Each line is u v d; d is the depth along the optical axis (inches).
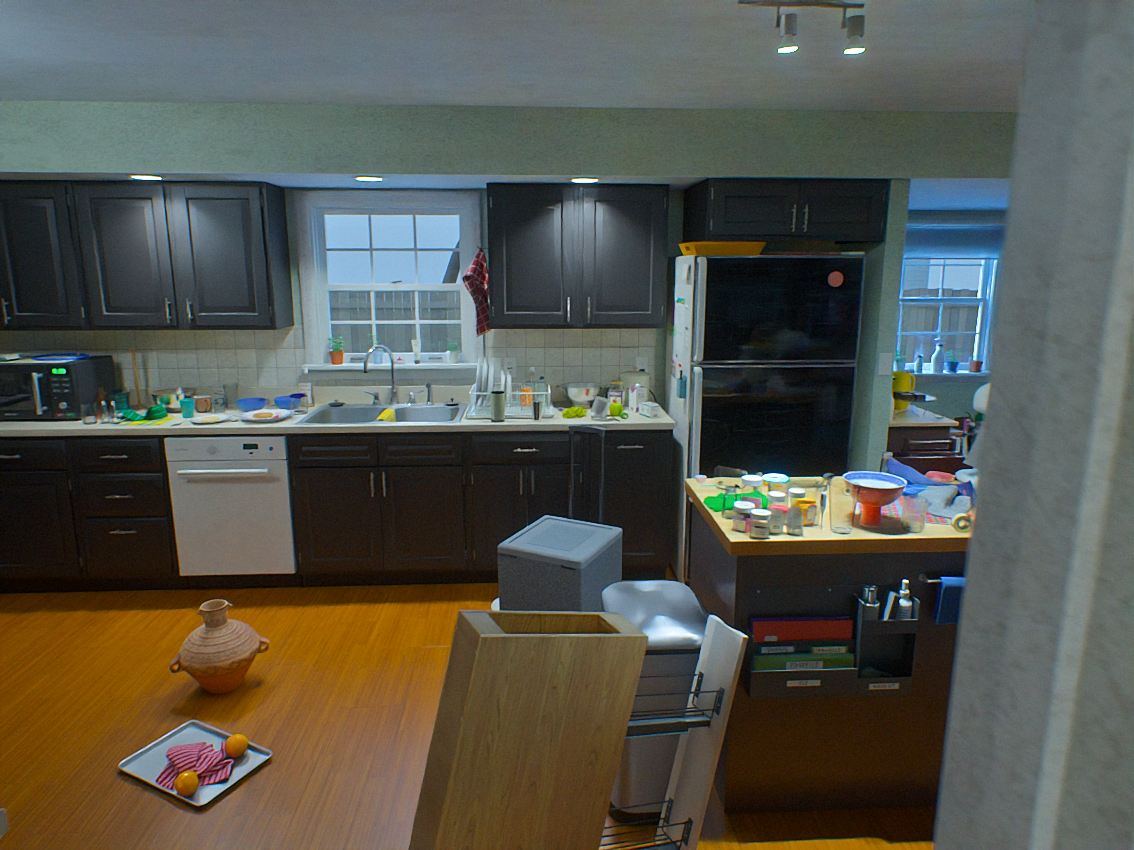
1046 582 12.21
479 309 161.29
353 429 145.33
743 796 90.82
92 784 96.29
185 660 112.89
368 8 84.28
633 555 154.33
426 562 152.28
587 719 70.99
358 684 119.41
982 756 14.71
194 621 140.63
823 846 86.04
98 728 107.98
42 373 146.38
